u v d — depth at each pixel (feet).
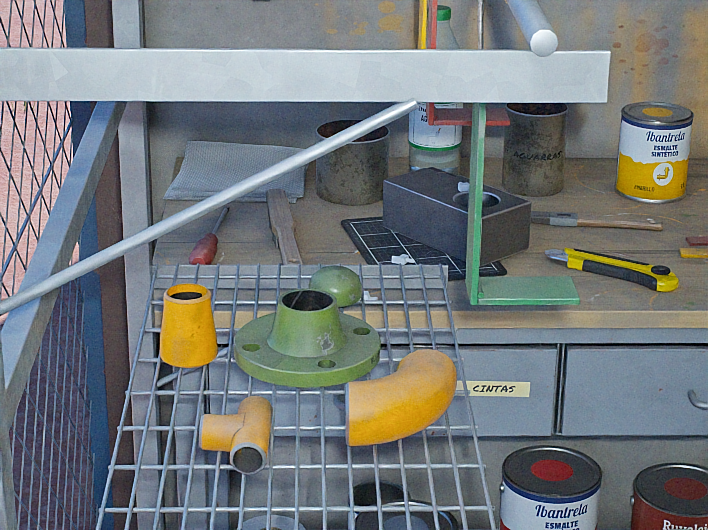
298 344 5.177
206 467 4.652
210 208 2.931
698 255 7.060
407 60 2.834
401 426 4.692
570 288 3.652
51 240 4.001
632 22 8.057
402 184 7.182
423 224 7.101
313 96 2.855
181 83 2.838
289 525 8.878
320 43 8.051
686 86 8.201
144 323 5.544
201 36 8.018
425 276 5.995
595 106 8.229
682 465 8.649
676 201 7.732
